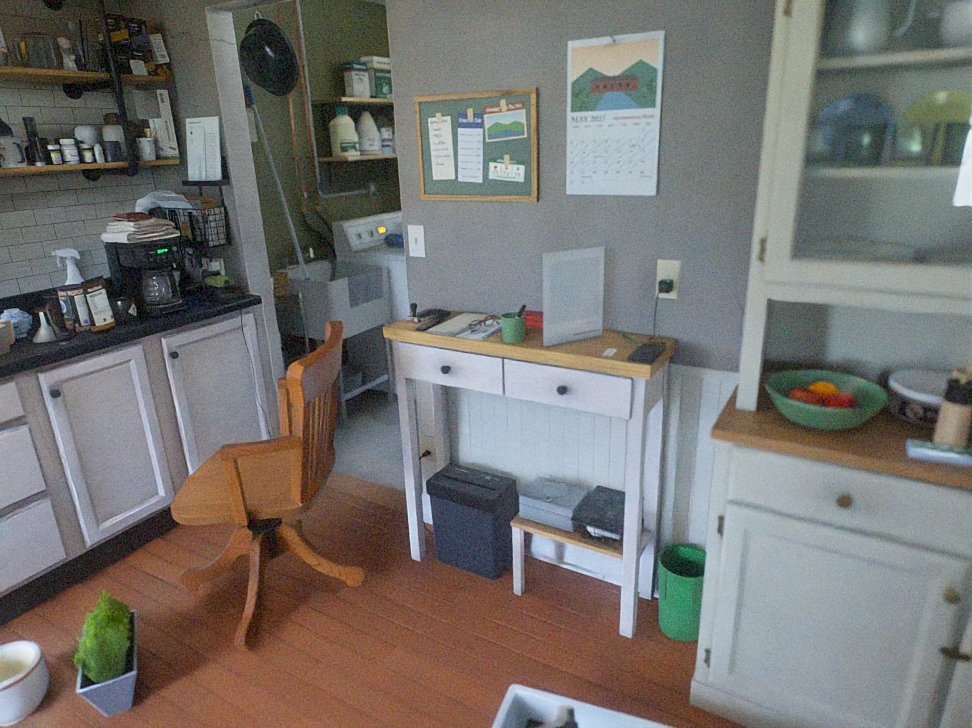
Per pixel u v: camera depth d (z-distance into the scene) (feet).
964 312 4.319
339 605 7.448
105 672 5.777
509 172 6.781
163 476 8.537
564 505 6.961
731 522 5.166
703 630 5.683
